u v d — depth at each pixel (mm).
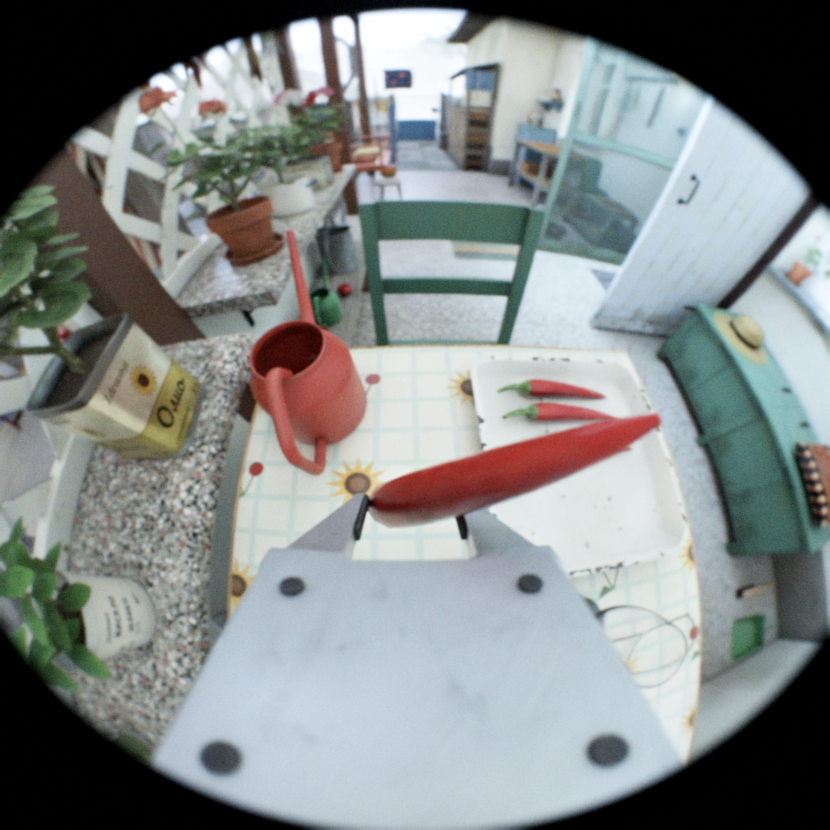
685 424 1186
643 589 268
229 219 409
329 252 1123
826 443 610
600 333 1469
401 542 311
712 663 618
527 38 1083
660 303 1253
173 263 467
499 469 75
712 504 982
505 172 3111
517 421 379
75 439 284
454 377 416
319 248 1121
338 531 104
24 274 69
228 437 362
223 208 457
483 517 116
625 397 392
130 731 121
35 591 91
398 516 116
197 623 230
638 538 298
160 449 283
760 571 786
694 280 1052
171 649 200
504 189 2764
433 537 313
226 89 348
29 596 87
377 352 440
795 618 541
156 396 266
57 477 249
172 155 240
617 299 1274
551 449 65
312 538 98
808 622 464
